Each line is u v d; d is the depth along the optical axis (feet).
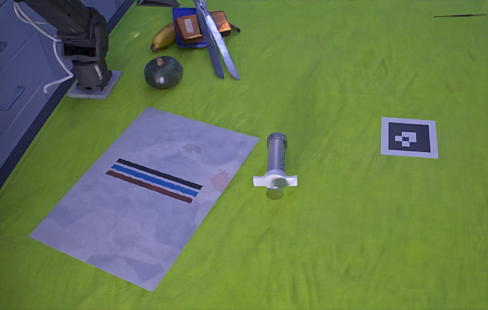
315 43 3.692
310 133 3.051
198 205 2.671
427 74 3.456
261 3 4.083
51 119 3.132
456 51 3.650
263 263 2.442
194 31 3.559
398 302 2.305
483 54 3.632
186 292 2.328
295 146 2.977
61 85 3.385
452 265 2.438
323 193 2.740
